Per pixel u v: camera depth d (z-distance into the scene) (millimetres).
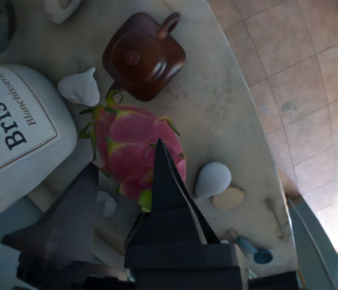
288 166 1307
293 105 1083
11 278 230
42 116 229
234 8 865
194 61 245
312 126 1130
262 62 988
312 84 998
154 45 181
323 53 890
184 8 213
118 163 120
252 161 313
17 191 196
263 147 297
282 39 905
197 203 376
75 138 307
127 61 178
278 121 1149
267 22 874
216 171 278
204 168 296
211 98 268
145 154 114
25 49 253
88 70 253
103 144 129
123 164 118
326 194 1403
